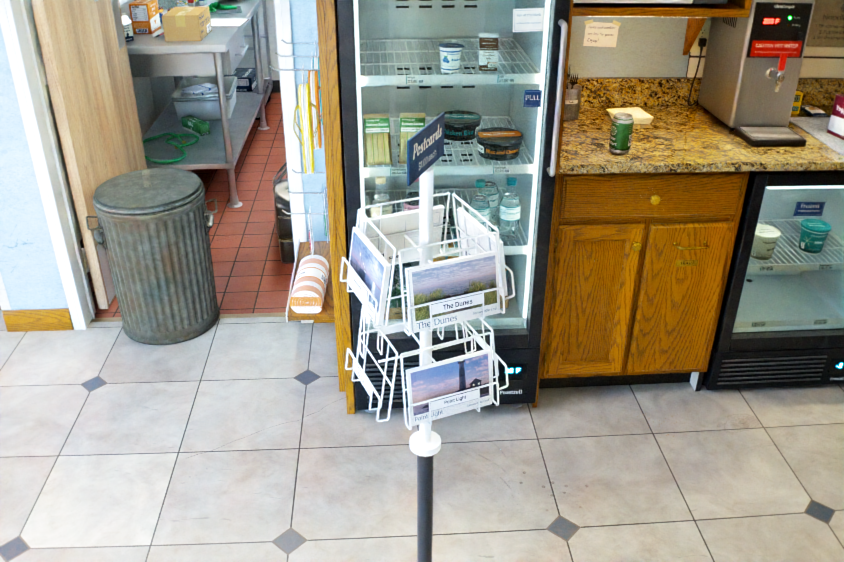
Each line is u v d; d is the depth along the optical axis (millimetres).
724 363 2749
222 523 2275
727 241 2497
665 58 2811
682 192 2402
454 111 2613
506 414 2726
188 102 4778
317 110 2327
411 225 1354
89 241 3171
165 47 3835
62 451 2542
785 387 2858
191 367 2969
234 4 4894
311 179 2955
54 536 2219
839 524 2260
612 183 2373
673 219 2469
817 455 2528
